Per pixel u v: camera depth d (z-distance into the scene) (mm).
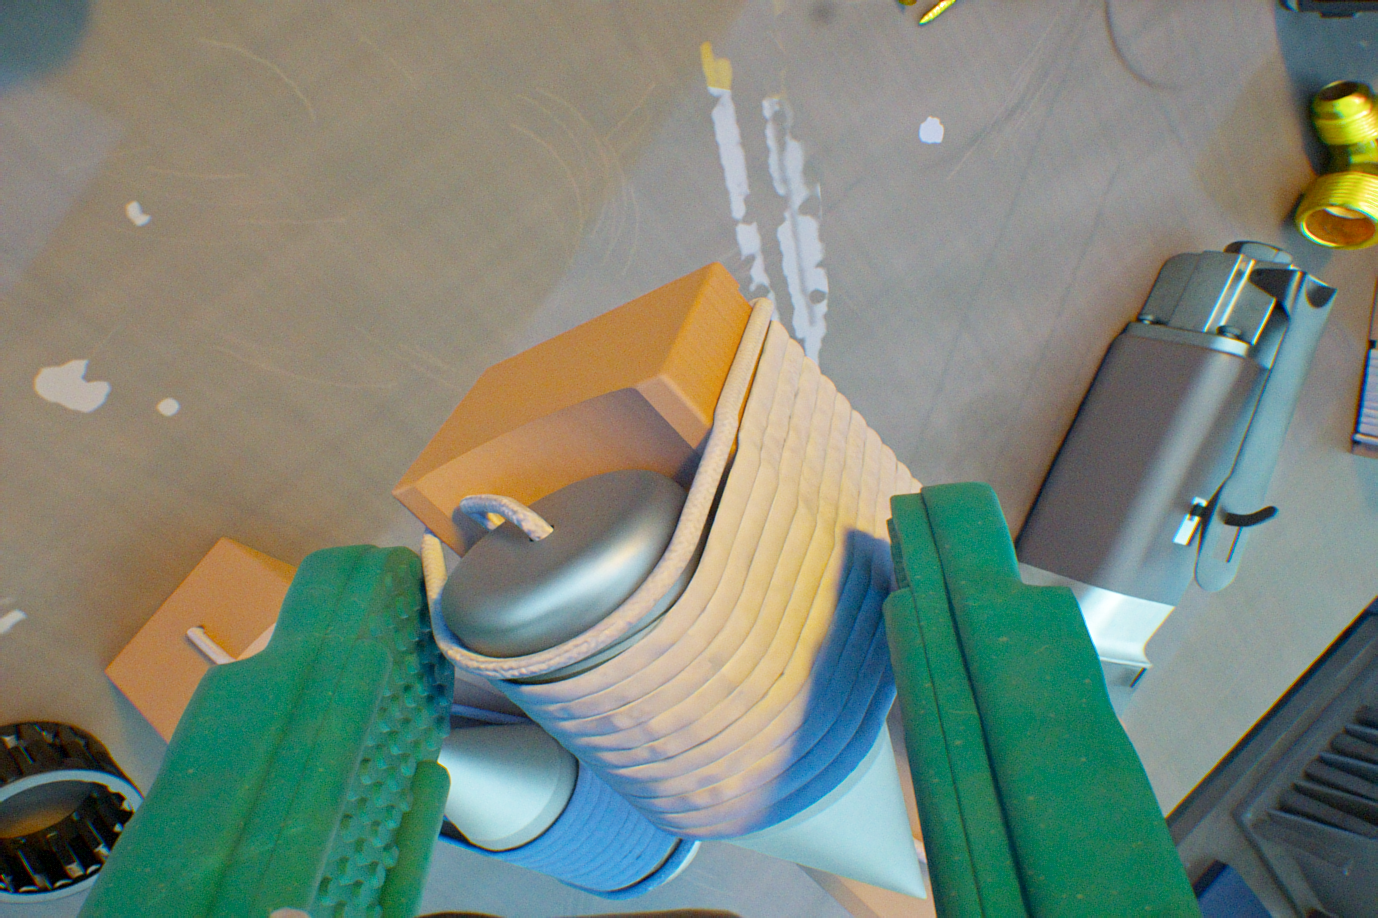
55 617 264
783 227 330
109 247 247
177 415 264
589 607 138
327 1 254
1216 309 391
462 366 294
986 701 118
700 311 167
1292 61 416
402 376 287
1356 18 427
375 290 278
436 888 338
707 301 171
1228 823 1967
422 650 160
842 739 150
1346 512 525
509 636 141
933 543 141
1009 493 410
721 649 142
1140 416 393
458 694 274
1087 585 392
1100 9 364
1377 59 440
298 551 288
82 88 236
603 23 286
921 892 175
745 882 402
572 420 158
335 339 277
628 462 160
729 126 312
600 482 155
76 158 239
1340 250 464
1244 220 429
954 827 107
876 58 328
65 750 260
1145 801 105
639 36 292
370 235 273
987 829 106
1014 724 114
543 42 280
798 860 163
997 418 396
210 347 263
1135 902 97
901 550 142
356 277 275
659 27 294
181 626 265
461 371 295
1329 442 501
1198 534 398
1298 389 392
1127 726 490
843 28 320
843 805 154
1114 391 401
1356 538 536
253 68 250
